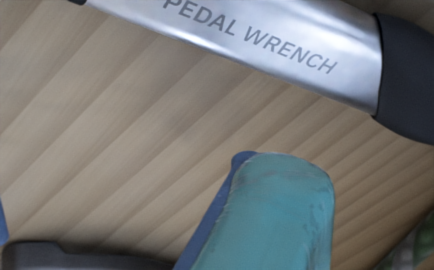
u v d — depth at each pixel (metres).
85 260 0.236
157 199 0.226
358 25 0.151
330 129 0.209
